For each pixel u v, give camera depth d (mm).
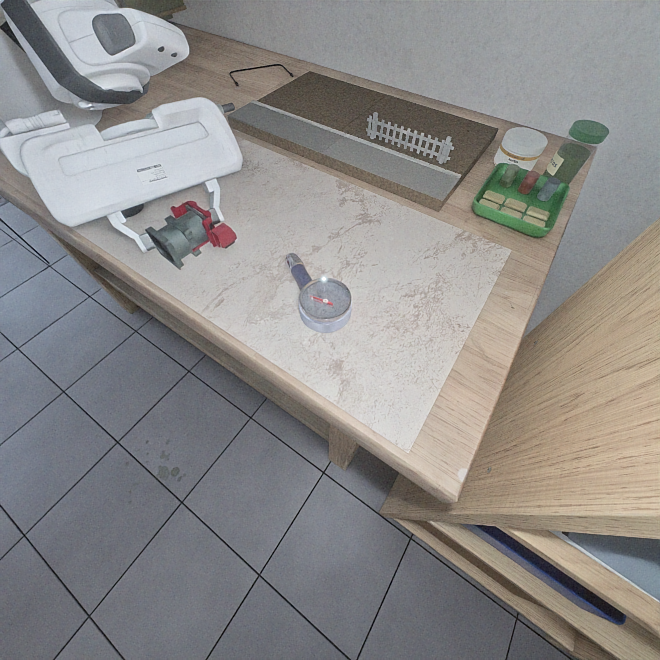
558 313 404
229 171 356
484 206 404
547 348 373
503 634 756
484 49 520
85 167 289
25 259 1382
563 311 391
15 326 1197
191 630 751
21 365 1112
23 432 989
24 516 870
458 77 567
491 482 316
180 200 430
